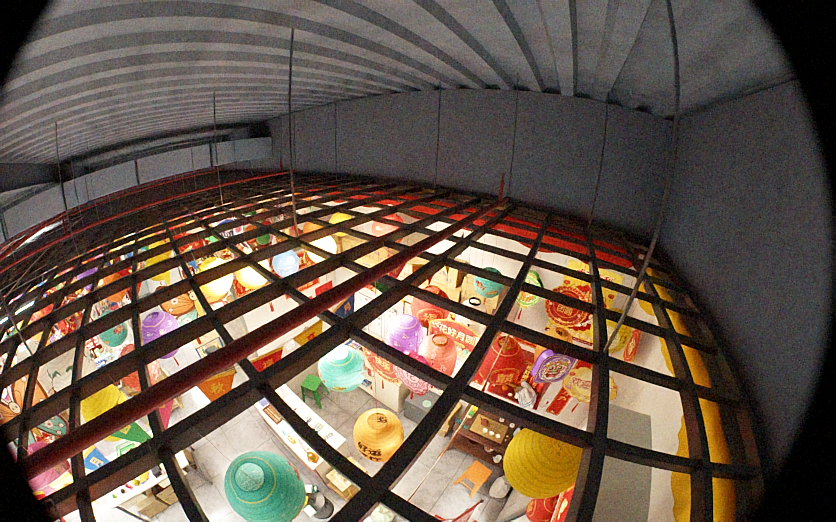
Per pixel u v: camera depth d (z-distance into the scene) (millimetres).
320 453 323
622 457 267
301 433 351
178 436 267
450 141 2155
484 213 1168
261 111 2768
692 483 138
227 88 1447
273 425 2361
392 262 643
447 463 2800
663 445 489
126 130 1535
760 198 261
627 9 304
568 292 1536
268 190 2380
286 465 525
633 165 1313
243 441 2745
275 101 2264
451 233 894
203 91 1303
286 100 2353
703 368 423
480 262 2394
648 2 224
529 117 1681
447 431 3213
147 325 955
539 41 808
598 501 451
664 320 581
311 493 1920
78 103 458
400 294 778
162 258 1581
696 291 673
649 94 800
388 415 993
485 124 1914
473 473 2311
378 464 2781
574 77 1063
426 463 2811
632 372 442
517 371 1353
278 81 1580
